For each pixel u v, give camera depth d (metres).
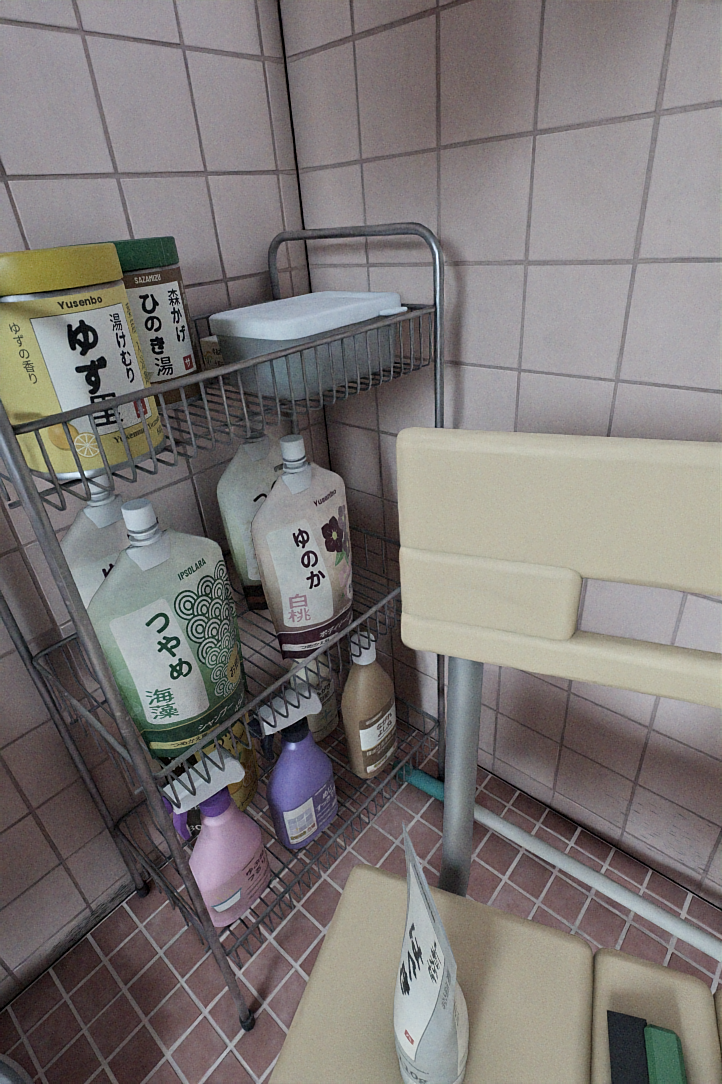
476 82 0.502
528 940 0.359
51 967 0.729
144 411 0.387
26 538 0.556
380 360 0.503
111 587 0.440
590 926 0.720
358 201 0.631
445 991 0.221
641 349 0.506
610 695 0.694
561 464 0.261
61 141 0.485
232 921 0.660
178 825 0.575
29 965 0.704
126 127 0.519
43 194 0.486
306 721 0.679
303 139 0.644
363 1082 0.307
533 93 0.477
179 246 0.588
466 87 0.509
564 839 0.821
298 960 0.714
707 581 0.264
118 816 0.744
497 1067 0.308
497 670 0.809
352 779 0.934
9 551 0.549
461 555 0.306
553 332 0.551
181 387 0.365
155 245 0.446
